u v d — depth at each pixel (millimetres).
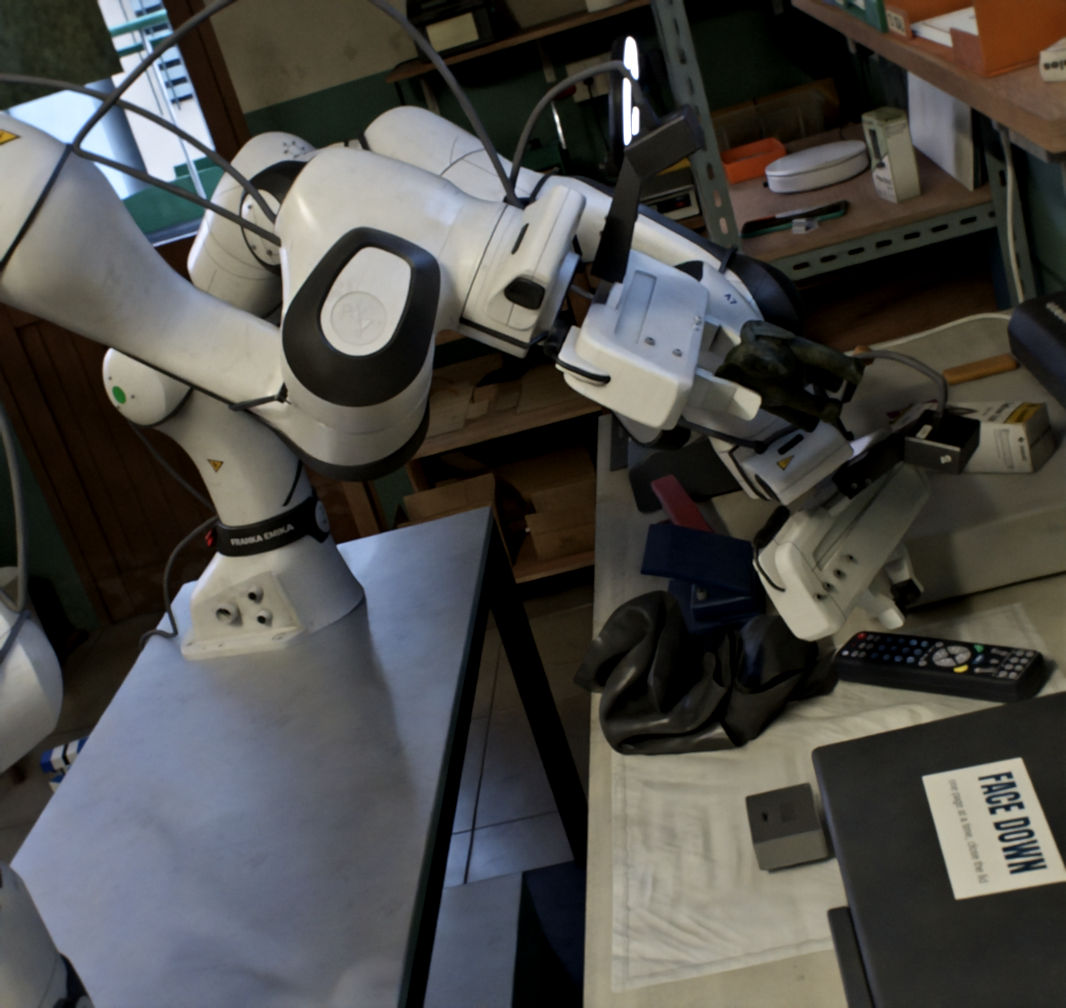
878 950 655
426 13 3248
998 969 623
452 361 3791
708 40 3462
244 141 3606
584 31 3469
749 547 1408
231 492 1649
